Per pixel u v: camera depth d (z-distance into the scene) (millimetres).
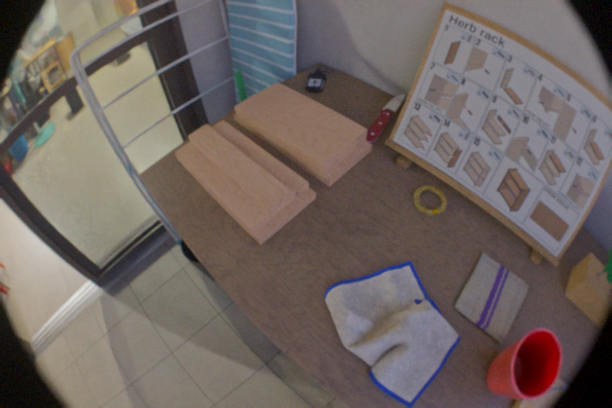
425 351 353
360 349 352
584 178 336
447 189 538
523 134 409
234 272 459
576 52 294
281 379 1004
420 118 535
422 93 520
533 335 278
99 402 835
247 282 448
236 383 990
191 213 531
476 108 459
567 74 317
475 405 292
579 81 303
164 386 954
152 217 1392
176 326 1137
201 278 1285
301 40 850
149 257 1351
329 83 768
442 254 458
